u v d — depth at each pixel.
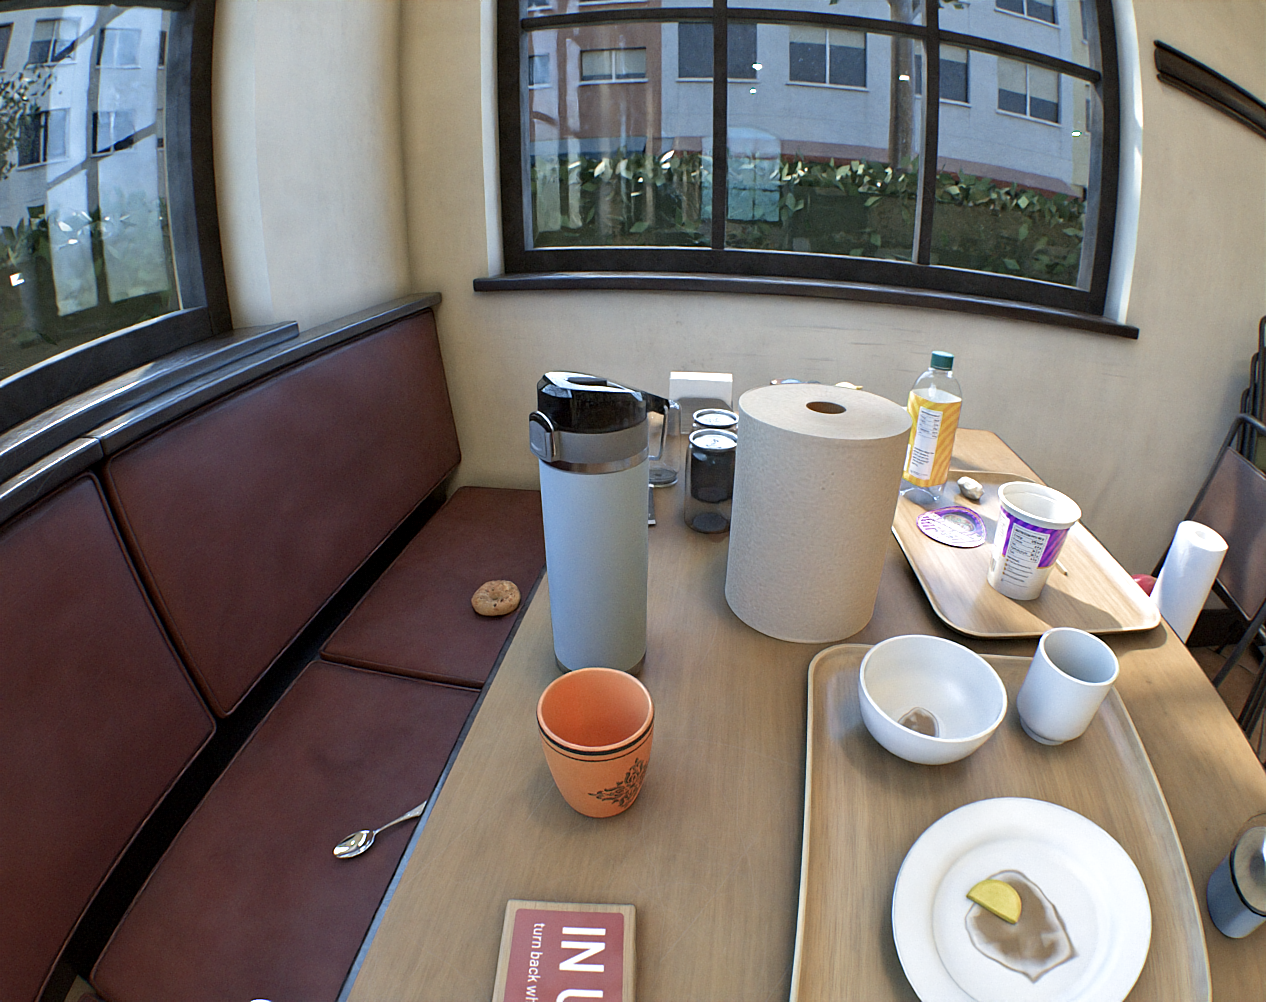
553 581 0.459
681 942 0.295
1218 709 0.391
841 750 0.421
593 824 0.374
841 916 0.299
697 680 0.503
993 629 0.538
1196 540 0.695
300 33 0.761
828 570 0.506
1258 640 0.878
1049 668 0.380
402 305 1.149
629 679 0.389
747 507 0.531
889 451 0.466
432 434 1.315
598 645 0.466
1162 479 1.235
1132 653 0.486
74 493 0.477
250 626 0.751
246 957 0.449
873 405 0.530
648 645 0.546
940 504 0.783
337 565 0.967
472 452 1.501
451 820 0.371
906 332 1.214
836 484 0.470
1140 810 0.320
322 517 0.937
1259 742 0.999
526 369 1.383
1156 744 0.377
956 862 0.312
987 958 0.249
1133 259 1.034
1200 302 1.023
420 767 0.728
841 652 0.509
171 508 0.620
